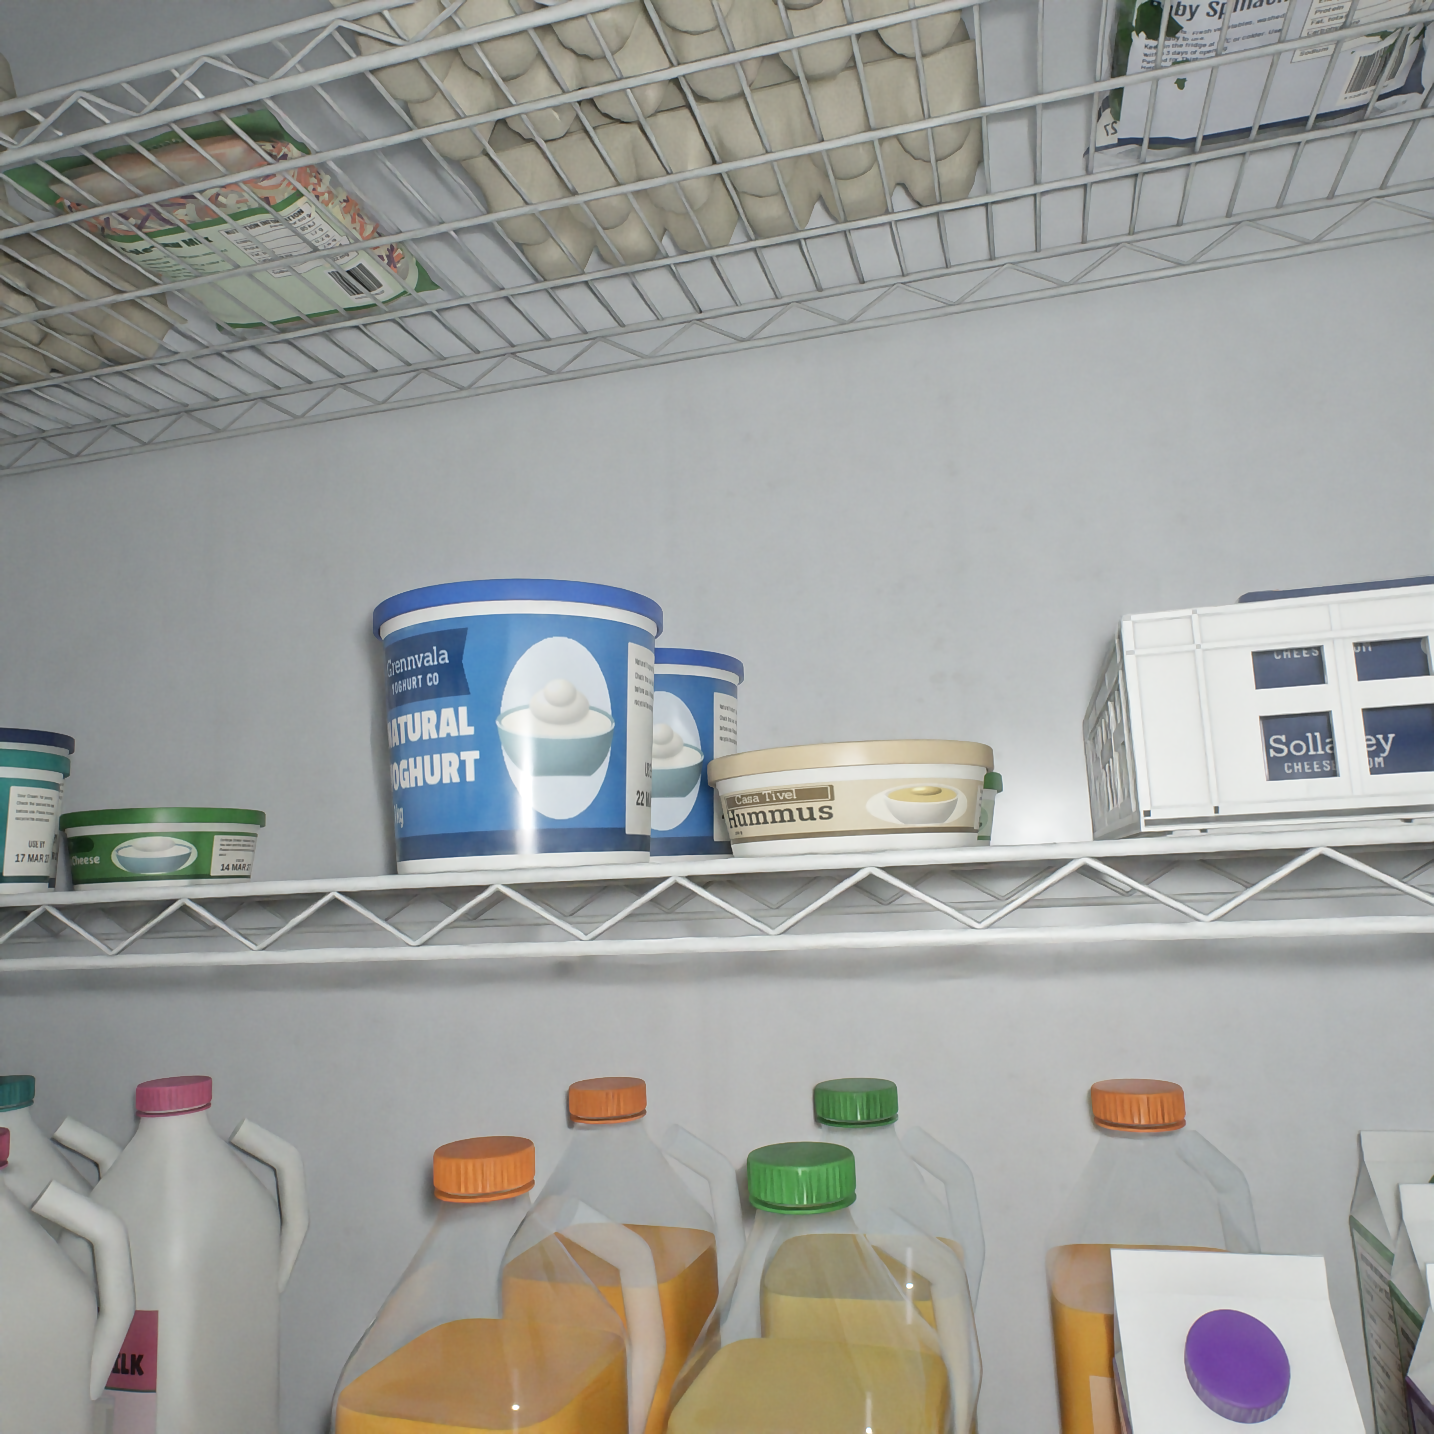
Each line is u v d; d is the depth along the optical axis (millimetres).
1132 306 713
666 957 740
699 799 620
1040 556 709
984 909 679
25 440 935
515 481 817
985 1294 662
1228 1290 396
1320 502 668
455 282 853
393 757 491
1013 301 723
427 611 472
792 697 740
